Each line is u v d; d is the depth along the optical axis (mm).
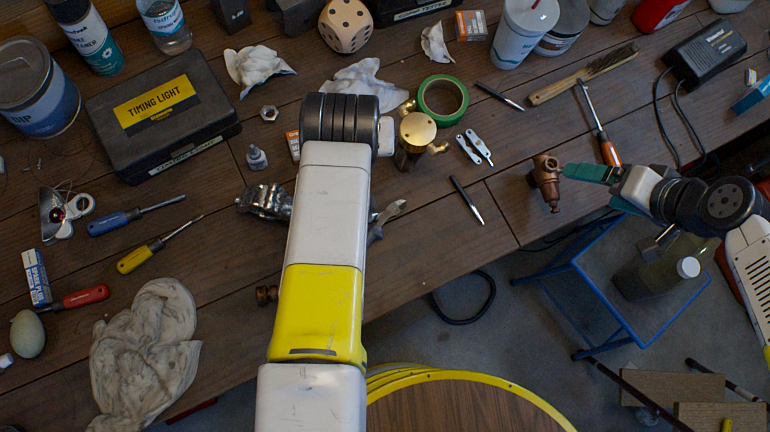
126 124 905
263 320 914
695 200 653
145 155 893
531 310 1919
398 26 1108
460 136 1030
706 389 1637
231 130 977
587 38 1143
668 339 1932
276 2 985
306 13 1028
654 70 1135
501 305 1914
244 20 1053
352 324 396
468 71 1093
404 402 944
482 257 981
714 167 1879
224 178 981
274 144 1009
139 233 938
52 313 884
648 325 1460
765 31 1207
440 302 1860
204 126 918
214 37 1063
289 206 897
